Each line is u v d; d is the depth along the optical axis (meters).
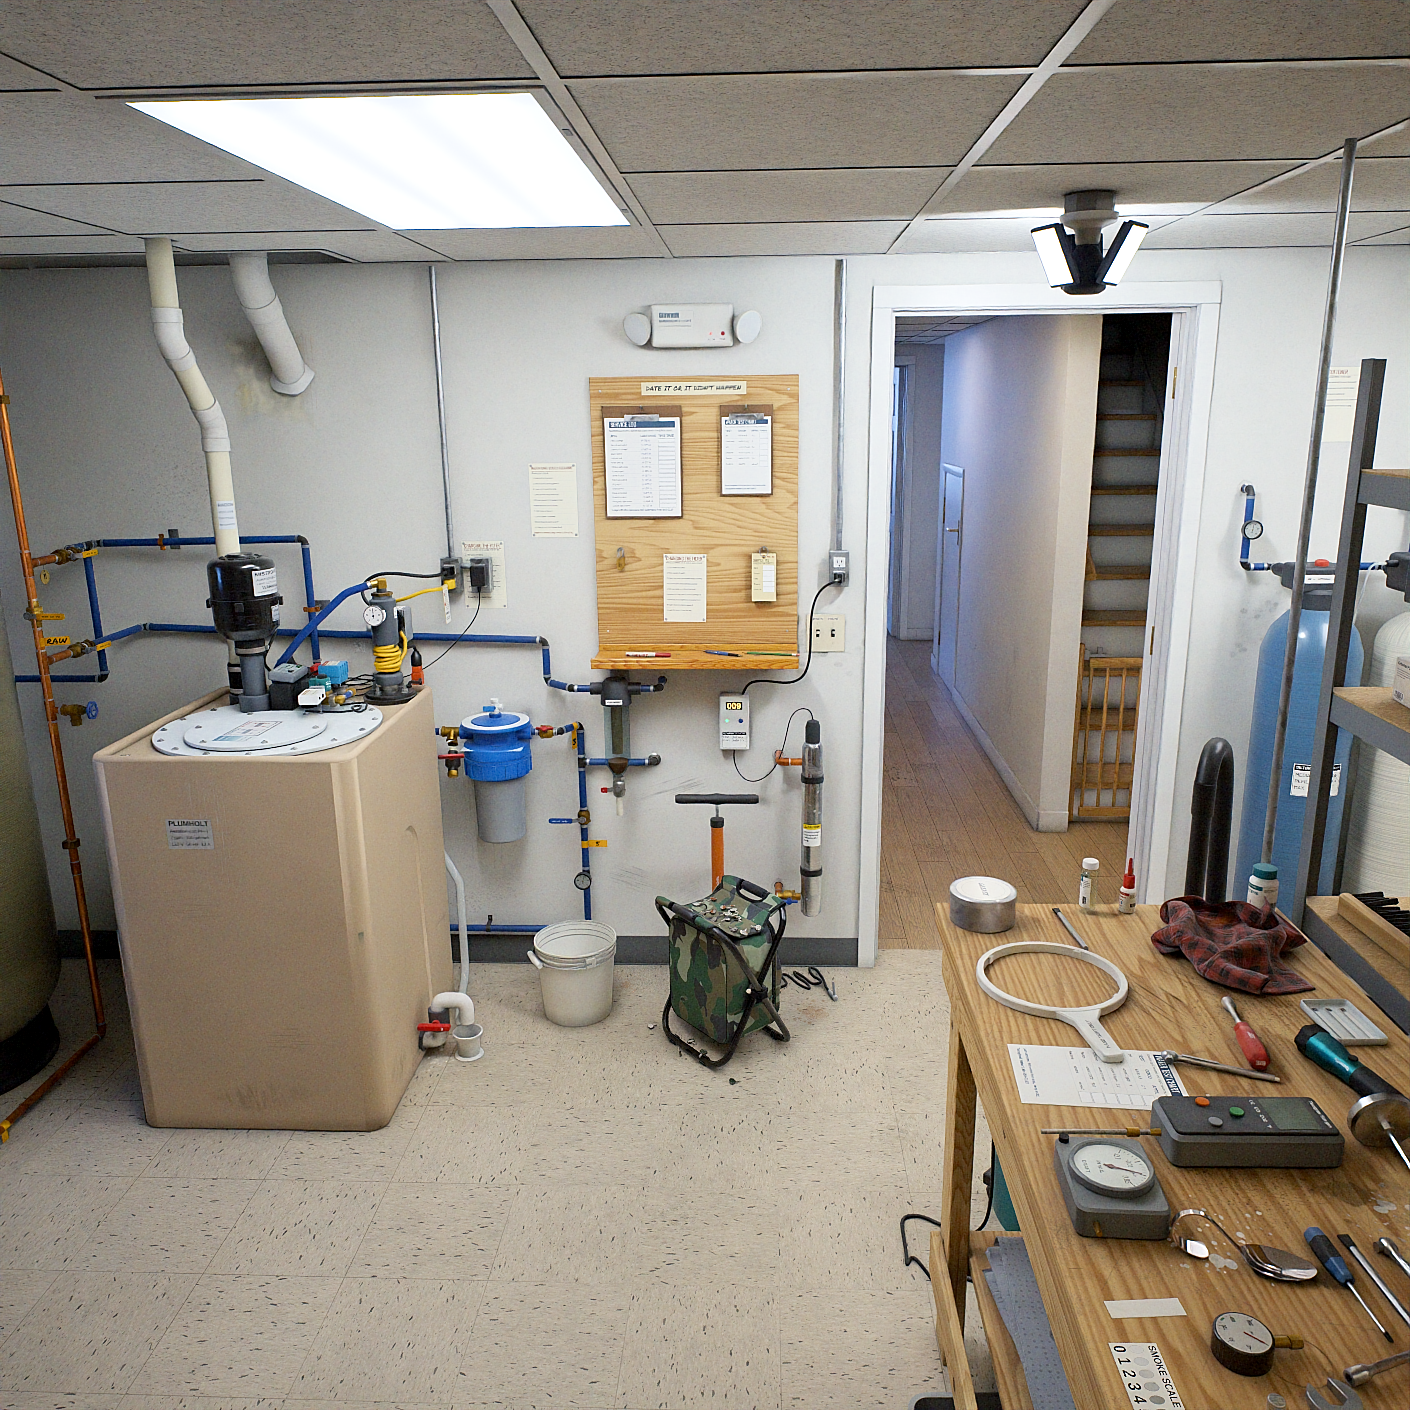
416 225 2.555
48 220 2.456
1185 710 3.462
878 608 3.411
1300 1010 1.686
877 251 3.120
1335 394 3.215
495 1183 2.700
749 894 3.675
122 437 3.397
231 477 3.075
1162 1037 1.619
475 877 3.702
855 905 3.668
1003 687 5.563
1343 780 3.134
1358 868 3.257
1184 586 3.355
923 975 3.654
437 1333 2.266
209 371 3.337
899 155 1.901
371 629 3.189
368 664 3.539
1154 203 2.402
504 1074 3.140
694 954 3.176
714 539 3.380
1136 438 6.481
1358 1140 1.377
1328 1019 1.657
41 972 3.124
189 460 3.405
